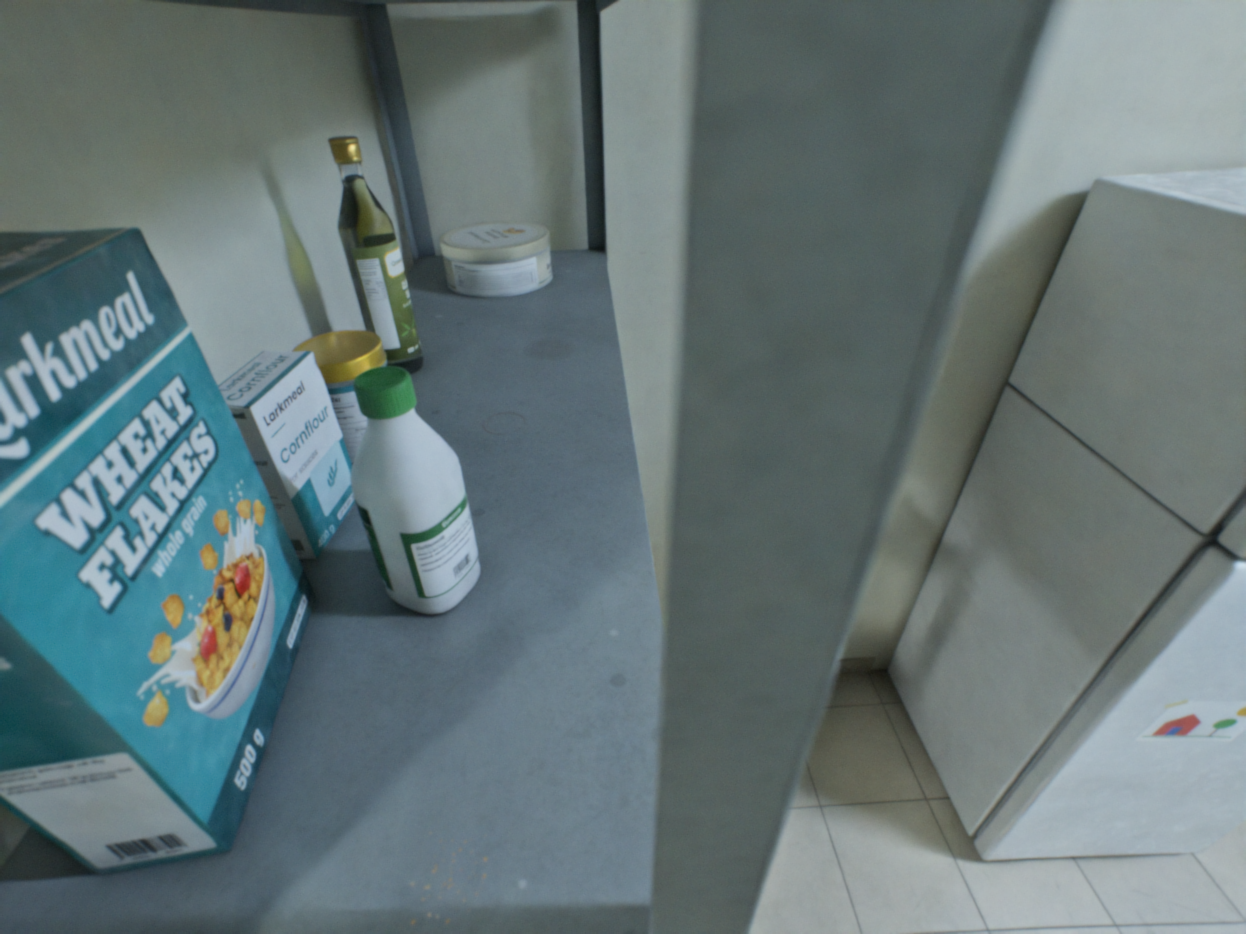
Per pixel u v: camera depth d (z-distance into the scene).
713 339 0.082
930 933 1.585
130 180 0.475
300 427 0.486
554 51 1.051
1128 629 1.175
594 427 0.677
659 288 1.317
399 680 0.419
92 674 0.250
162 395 0.312
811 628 0.120
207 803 0.316
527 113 1.104
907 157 0.069
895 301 0.080
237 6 0.601
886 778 1.901
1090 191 1.208
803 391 0.087
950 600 1.754
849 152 0.069
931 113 0.067
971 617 1.658
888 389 0.088
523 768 0.367
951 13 0.062
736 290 0.078
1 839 0.355
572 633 0.448
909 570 1.908
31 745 0.257
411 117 1.098
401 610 0.469
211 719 0.326
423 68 1.055
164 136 0.516
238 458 0.382
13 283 0.240
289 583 0.436
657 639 0.442
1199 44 1.106
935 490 1.712
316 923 0.306
